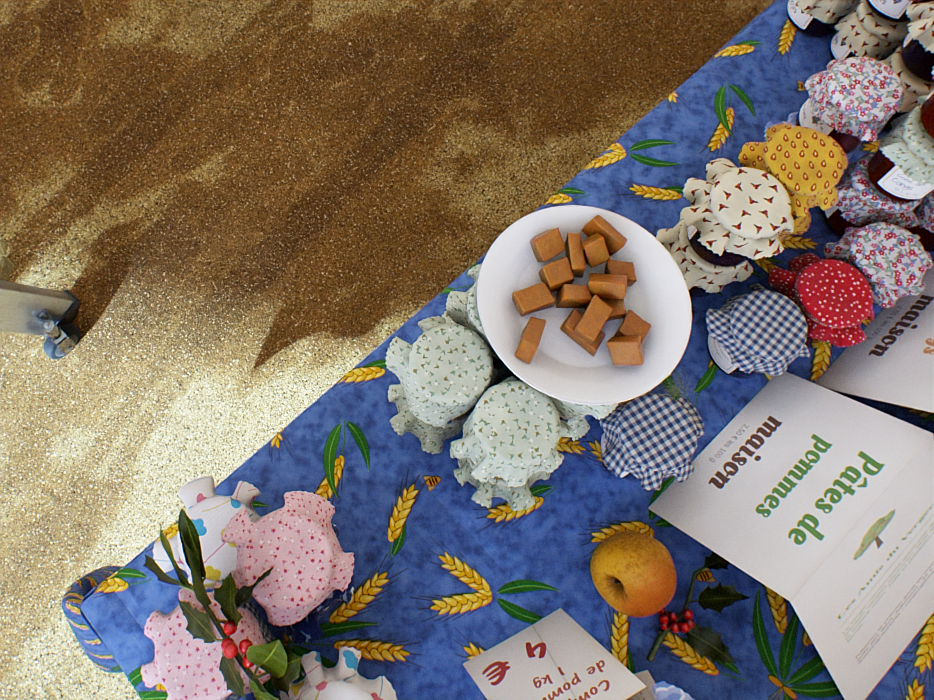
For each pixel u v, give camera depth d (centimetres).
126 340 172.9
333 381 168.7
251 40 203.6
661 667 78.7
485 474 71.1
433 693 78.1
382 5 207.3
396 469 86.5
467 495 85.4
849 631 75.7
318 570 66.3
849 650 75.9
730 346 84.6
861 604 76.0
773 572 74.7
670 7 205.8
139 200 186.2
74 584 96.6
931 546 79.2
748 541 77.7
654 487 79.0
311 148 190.9
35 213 185.2
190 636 64.5
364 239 181.4
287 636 80.3
